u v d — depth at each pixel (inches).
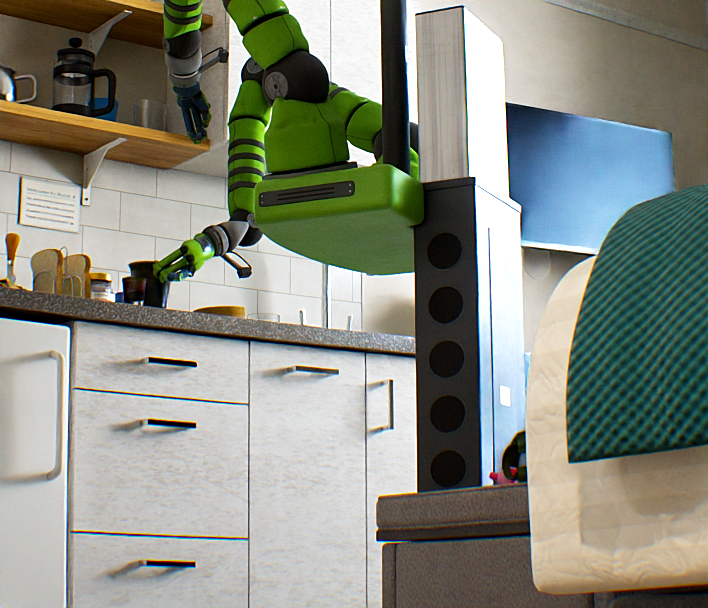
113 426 113.81
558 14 188.35
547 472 48.79
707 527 42.42
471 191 103.37
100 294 123.72
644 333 44.84
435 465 98.74
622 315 45.91
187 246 118.00
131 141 139.76
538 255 175.49
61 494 108.84
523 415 106.04
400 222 103.54
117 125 137.32
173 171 149.58
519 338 107.40
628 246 48.04
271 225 104.27
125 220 144.96
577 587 46.96
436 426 99.54
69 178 142.65
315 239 108.37
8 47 142.85
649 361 44.11
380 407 128.77
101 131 136.76
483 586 61.95
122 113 148.32
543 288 174.60
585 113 186.45
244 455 119.77
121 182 145.83
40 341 111.41
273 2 106.68
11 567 104.80
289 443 122.53
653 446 43.07
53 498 108.37
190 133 127.96
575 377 46.45
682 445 42.04
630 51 194.63
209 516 116.37
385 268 118.11
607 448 44.49
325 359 126.85
